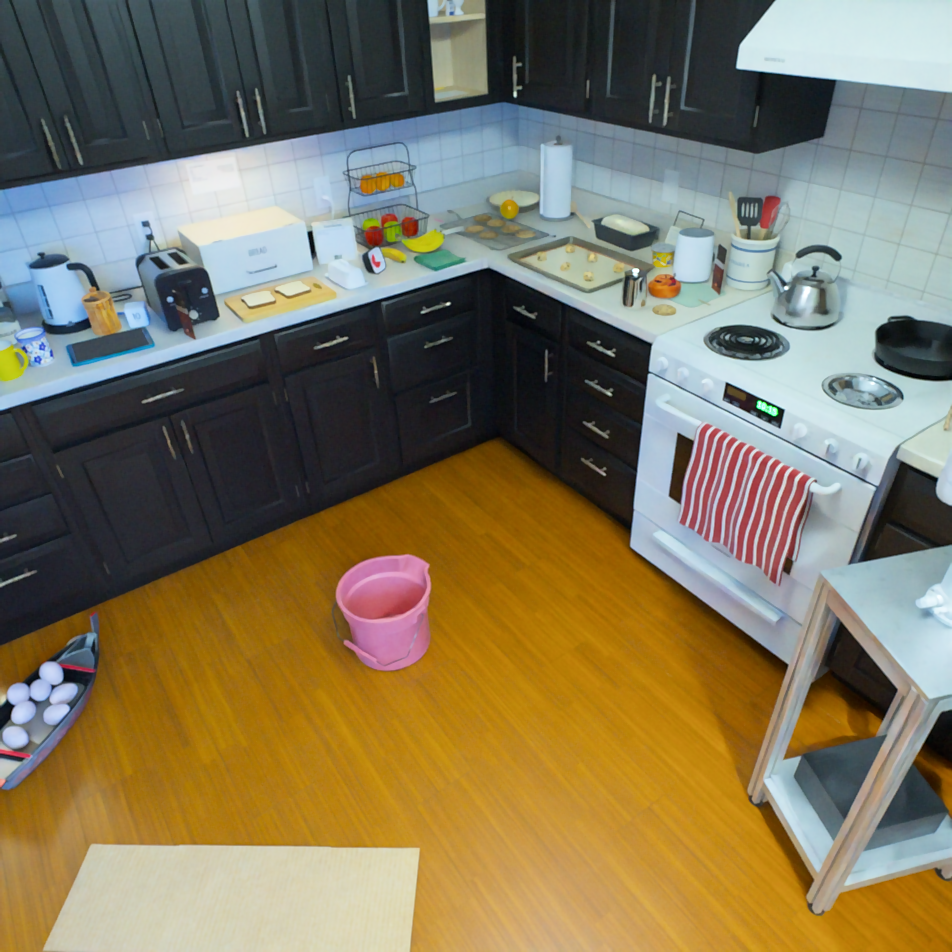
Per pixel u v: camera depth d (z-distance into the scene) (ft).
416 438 10.065
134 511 8.170
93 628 7.951
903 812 5.520
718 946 5.589
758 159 7.899
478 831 6.385
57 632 8.482
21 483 7.318
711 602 7.978
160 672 7.945
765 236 8.007
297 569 9.164
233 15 7.251
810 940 5.596
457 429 10.421
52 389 7.020
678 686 7.512
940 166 6.483
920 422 5.798
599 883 5.994
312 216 9.777
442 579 8.911
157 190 8.564
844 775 5.777
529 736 7.118
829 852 5.330
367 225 9.733
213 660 8.048
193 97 7.400
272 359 8.303
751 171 8.026
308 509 9.950
